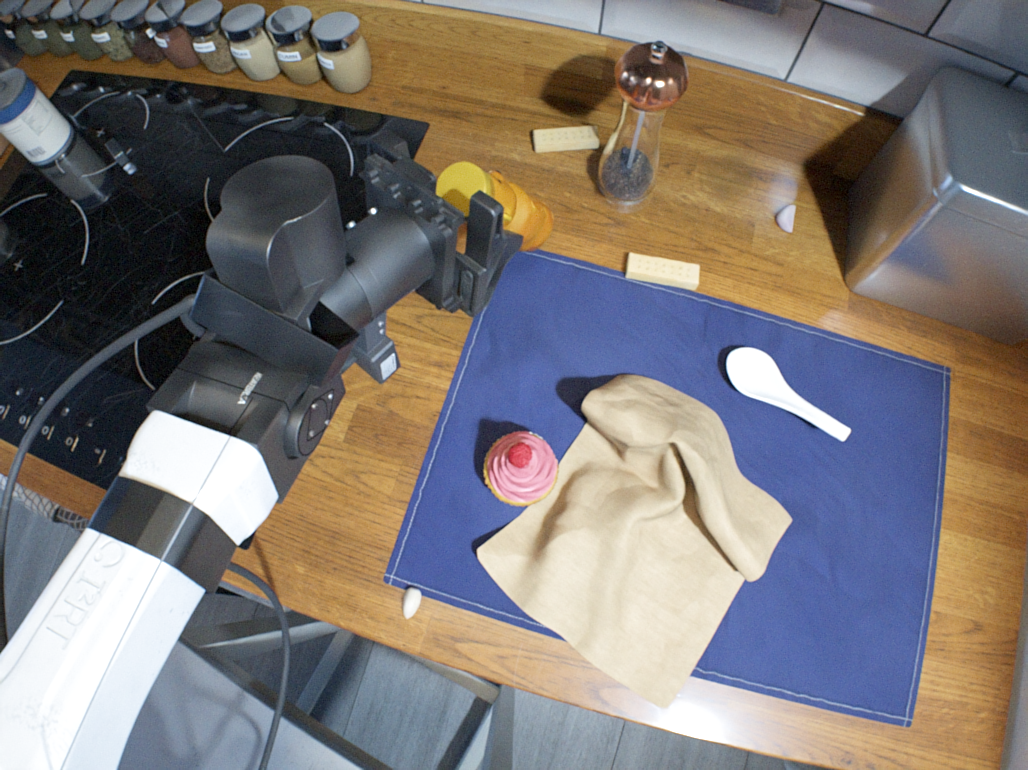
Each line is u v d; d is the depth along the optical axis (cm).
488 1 58.3
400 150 37.7
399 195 36.7
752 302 59.4
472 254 39.0
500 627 49.5
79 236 63.3
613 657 47.5
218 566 26.3
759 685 47.3
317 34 61.1
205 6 64.0
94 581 21.1
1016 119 43.8
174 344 58.4
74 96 71.6
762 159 65.5
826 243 61.7
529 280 60.4
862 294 59.1
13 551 138.3
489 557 50.2
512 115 67.9
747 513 50.1
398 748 124.0
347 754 51.0
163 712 51.1
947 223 45.4
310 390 30.0
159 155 66.9
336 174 64.9
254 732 50.7
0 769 16.0
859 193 60.6
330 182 28.3
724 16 51.8
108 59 74.3
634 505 49.0
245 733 50.6
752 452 54.1
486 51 64.1
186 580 24.3
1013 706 46.0
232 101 69.4
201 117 68.7
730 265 60.8
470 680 117.0
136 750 49.7
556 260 61.1
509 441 50.2
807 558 50.8
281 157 29.3
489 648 49.0
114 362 57.8
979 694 45.9
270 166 28.8
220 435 26.5
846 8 46.6
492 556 50.3
